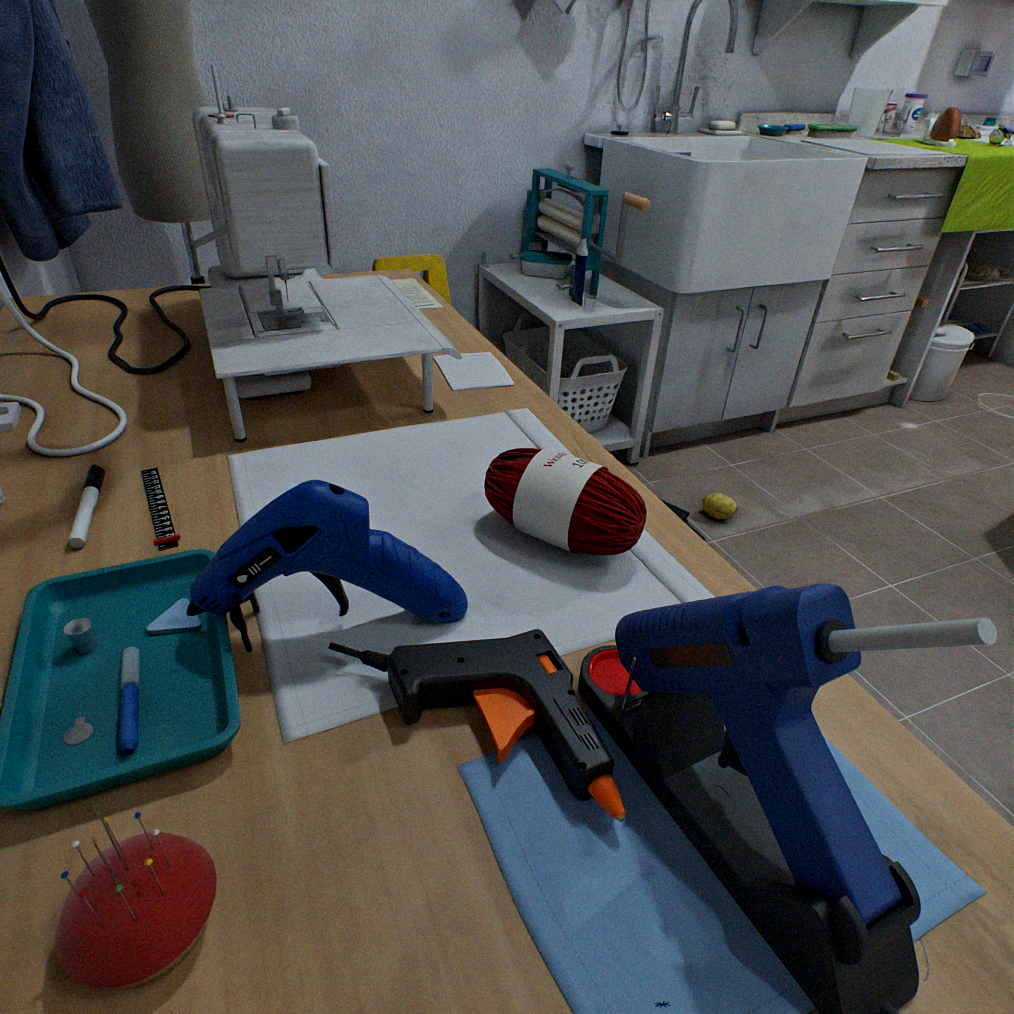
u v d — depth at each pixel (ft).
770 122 7.924
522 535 2.117
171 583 1.851
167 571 1.850
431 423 2.701
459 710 1.559
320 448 2.506
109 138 5.652
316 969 1.118
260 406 2.771
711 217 5.986
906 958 1.105
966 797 1.426
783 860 1.237
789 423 8.320
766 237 6.340
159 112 4.539
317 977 1.109
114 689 1.554
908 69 8.348
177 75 4.562
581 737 1.390
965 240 7.676
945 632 0.828
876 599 5.685
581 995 1.100
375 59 6.097
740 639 1.131
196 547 2.008
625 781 1.424
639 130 7.413
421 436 2.611
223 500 2.212
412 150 6.619
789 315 7.111
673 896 1.235
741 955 1.158
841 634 0.975
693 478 7.168
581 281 6.235
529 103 6.814
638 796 1.396
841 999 1.045
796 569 5.974
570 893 1.231
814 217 6.436
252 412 2.725
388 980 1.109
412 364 3.185
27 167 3.767
